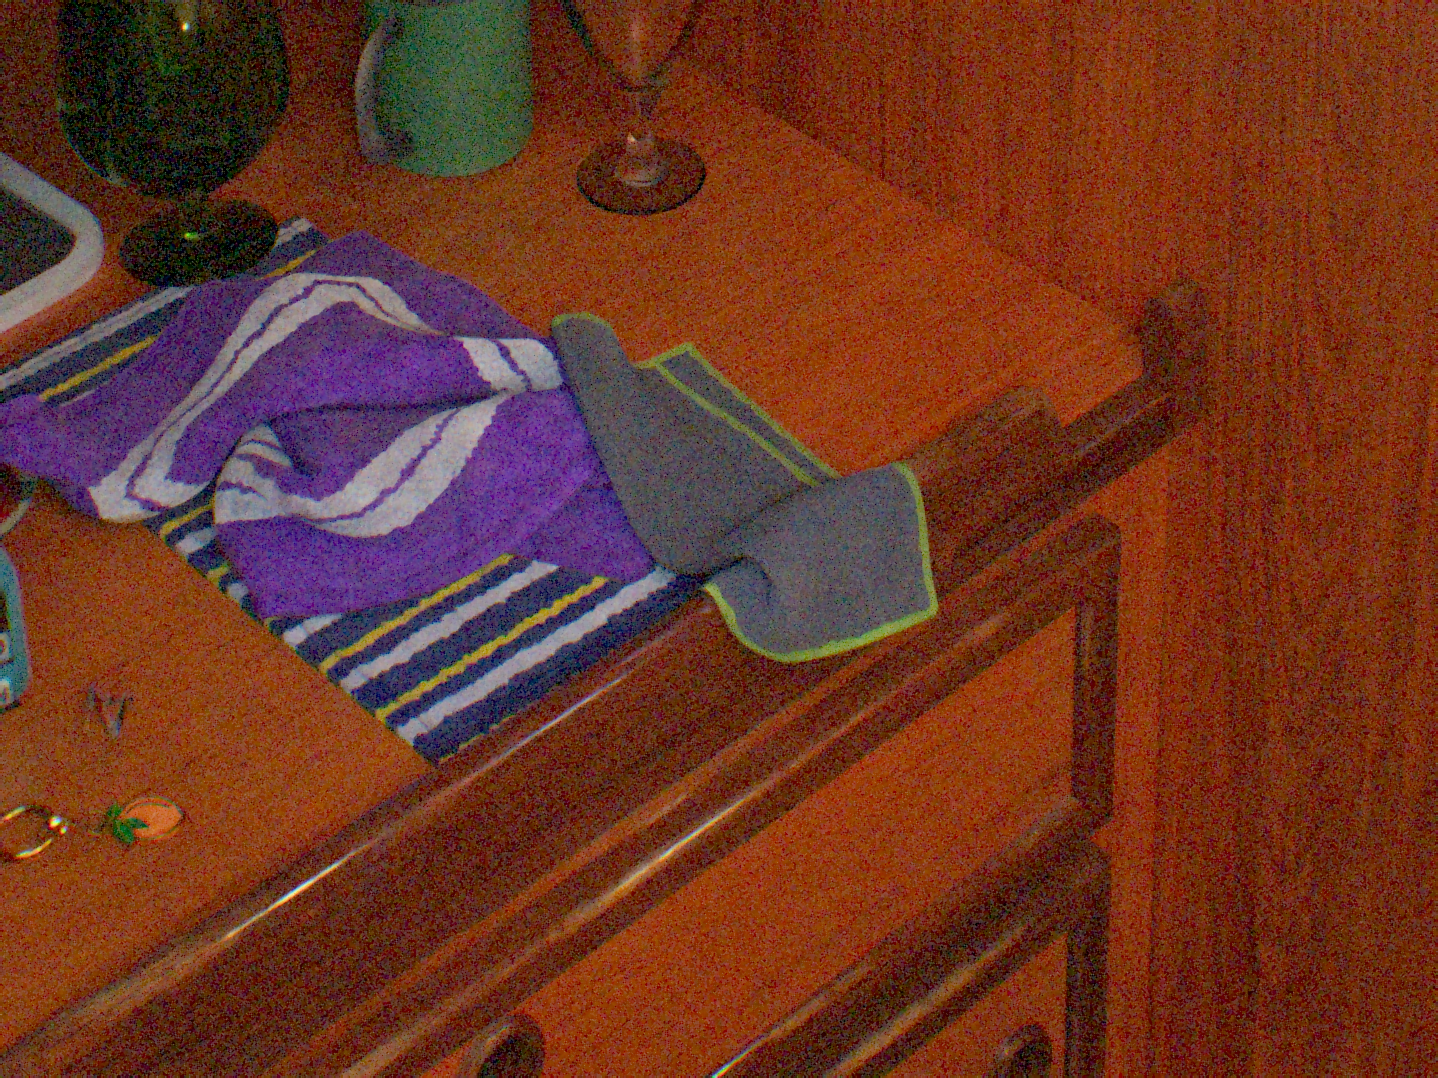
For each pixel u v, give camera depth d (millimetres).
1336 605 1593
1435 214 1469
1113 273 1629
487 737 1364
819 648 1449
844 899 1554
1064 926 1674
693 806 1465
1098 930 1697
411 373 1546
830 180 1731
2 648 1421
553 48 1830
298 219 1704
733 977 1516
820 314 1645
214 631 1478
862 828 1546
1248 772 1676
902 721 1528
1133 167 1596
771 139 1760
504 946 1405
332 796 1399
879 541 1470
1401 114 1465
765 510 1480
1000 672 1581
